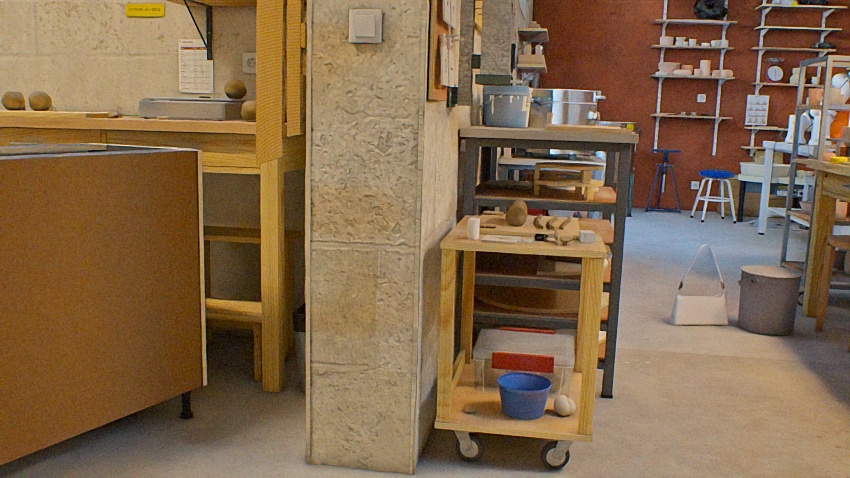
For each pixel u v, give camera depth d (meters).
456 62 2.393
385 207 1.903
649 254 5.367
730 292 4.249
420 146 1.858
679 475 2.041
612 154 3.069
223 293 3.158
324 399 2.016
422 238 1.943
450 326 1.991
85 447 2.092
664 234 6.314
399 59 1.834
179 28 3.000
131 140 2.503
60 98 3.139
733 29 7.680
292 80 1.904
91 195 1.903
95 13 3.052
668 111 7.920
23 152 2.143
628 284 4.382
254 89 2.990
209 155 2.466
